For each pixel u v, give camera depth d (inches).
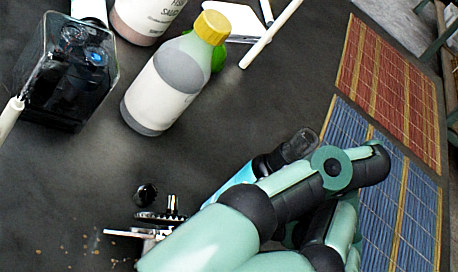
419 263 25.02
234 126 26.42
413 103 38.00
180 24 30.73
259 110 28.34
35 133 20.65
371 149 6.54
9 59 22.80
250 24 33.13
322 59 35.96
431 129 36.49
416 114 37.08
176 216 17.06
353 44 40.06
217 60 26.87
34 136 20.53
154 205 20.70
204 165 23.53
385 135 32.83
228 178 23.61
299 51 35.17
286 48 34.60
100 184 20.30
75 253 17.71
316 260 5.54
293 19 38.18
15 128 20.39
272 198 6.05
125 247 18.74
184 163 23.07
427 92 40.83
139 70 26.18
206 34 20.44
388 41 44.53
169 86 21.41
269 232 5.93
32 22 25.13
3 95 21.27
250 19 33.60
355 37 41.14
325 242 5.82
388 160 6.46
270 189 6.14
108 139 22.12
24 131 20.48
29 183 18.92
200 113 25.95
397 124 34.41
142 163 22.01
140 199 20.11
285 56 33.79
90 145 21.46
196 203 21.72
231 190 6.18
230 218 5.78
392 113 35.19
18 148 19.80
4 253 16.58
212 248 5.49
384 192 28.08
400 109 36.23
